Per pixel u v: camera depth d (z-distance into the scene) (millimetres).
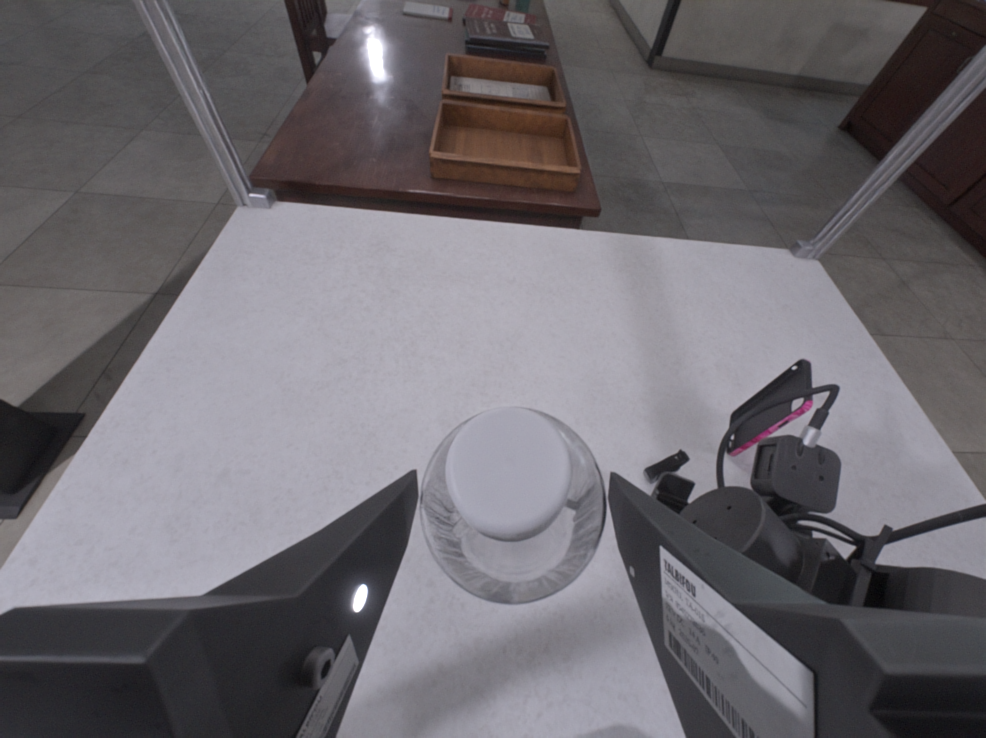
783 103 3516
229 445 484
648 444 554
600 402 585
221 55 2734
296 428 507
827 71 3695
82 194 1770
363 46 1230
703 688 72
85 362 1309
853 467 573
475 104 966
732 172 2639
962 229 2505
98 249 1596
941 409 1642
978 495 570
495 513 83
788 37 3470
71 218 1677
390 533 99
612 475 117
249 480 464
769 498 283
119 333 1387
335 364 568
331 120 947
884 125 2946
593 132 2735
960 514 202
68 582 389
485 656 395
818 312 764
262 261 667
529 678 389
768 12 3323
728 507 234
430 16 1460
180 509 438
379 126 957
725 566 74
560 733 368
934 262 2293
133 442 473
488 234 781
